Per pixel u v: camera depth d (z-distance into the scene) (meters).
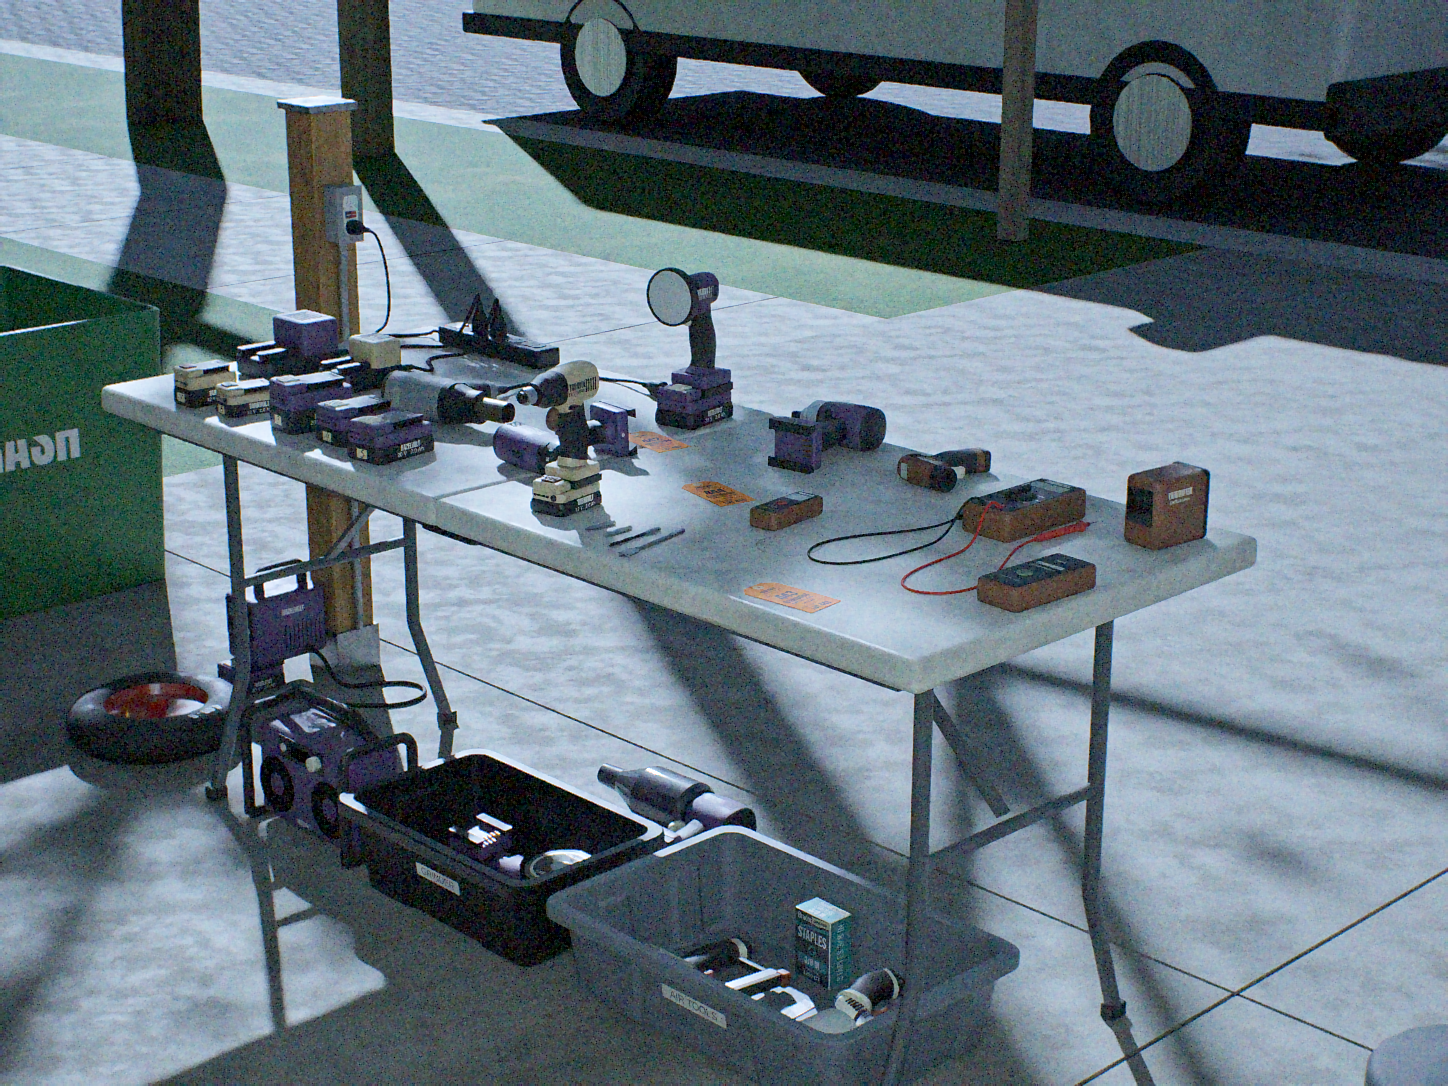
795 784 4.241
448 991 3.512
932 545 3.154
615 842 3.744
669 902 3.625
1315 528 5.714
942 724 3.201
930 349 7.527
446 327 4.263
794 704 4.611
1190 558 3.105
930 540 3.175
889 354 7.460
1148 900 3.803
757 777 4.271
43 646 4.916
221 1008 3.462
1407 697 4.654
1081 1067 3.307
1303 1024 3.423
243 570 4.101
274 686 4.686
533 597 5.218
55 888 3.839
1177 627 5.038
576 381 3.247
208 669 4.790
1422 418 6.711
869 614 2.891
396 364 3.979
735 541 3.170
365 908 3.771
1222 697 4.651
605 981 3.440
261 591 4.648
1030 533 3.189
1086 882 3.318
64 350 5.007
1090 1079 3.287
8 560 5.039
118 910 3.764
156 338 5.157
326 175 4.476
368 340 3.959
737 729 4.489
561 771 4.296
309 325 4.033
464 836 3.815
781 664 4.822
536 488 3.281
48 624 5.045
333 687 4.695
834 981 3.509
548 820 3.849
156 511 5.267
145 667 4.800
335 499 4.656
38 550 5.083
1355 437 6.514
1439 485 6.067
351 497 3.591
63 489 5.089
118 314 5.268
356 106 4.477
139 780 4.255
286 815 4.041
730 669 4.794
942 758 4.356
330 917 3.741
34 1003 3.477
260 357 3.998
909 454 3.436
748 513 3.292
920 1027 3.222
